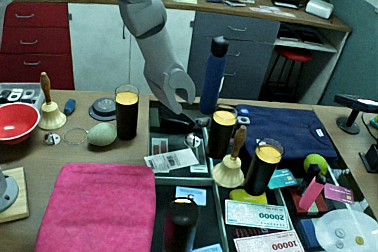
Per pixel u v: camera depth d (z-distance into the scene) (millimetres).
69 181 660
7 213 574
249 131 873
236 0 1996
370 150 842
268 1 2158
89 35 1902
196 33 1952
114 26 1878
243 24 1929
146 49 585
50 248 531
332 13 2211
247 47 2040
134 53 2013
